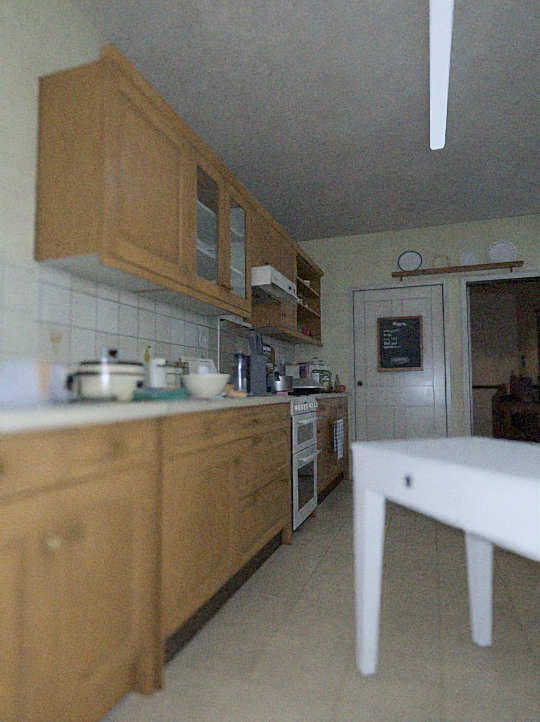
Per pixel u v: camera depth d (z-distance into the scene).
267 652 1.633
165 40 2.137
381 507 1.511
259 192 3.796
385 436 4.651
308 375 4.049
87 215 1.630
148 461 1.415
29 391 1.033
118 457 1.280
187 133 2.165
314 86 2.469
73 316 1.875
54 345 1.776
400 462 1.309
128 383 1.745
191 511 1.625
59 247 1.664
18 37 1.666
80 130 1.662
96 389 1.678
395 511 3.487
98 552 1.195
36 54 1.742
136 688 1.414
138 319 2.297
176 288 2.057
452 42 2.162
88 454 1.174
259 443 2.203
